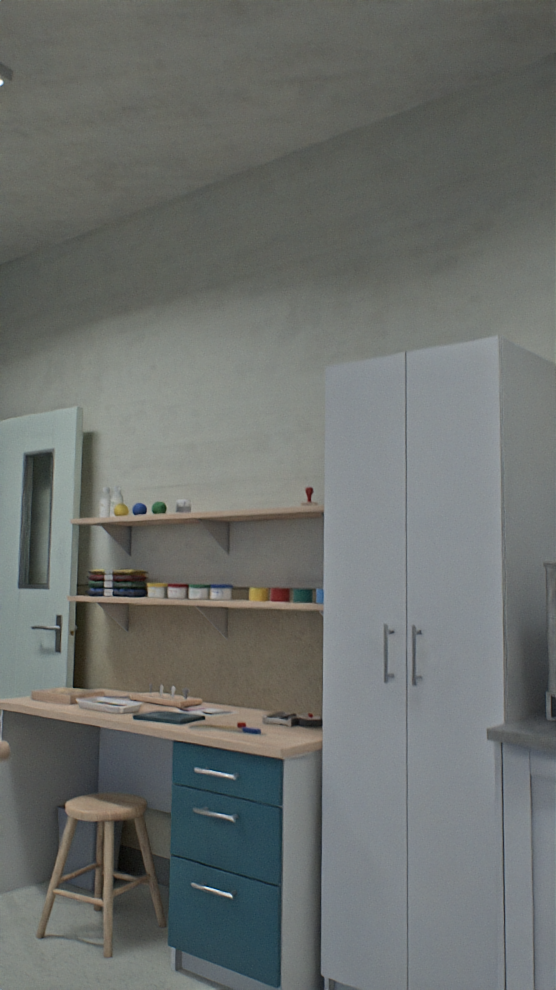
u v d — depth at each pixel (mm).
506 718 2330
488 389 2441
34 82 3085
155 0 2640
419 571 2525
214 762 2758
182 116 3295
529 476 2542
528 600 2483
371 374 2697
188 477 3761
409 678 2512
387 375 2659
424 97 3143
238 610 3507
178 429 3829
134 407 4030
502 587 2360
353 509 2692
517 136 2923
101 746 3891
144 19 2730
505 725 2193
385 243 3222
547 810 2079
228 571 3562
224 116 3291
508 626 2370
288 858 2596
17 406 4631
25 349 4634
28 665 4115
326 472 2771
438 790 2421
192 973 2792
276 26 2755
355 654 2636
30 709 3369
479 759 2353
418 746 2473
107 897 2951
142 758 3719
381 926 2493
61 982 2716
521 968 2074
